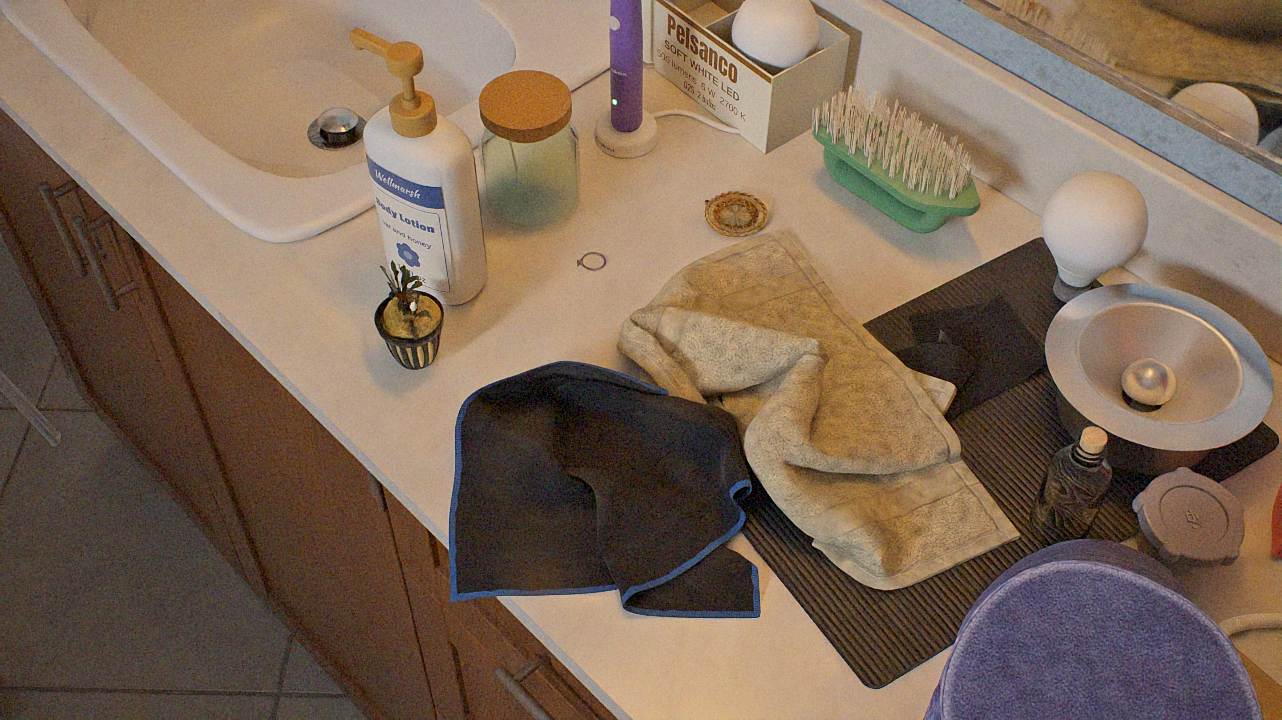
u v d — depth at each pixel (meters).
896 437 0.968
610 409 0.997
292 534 1.453
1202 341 0.983
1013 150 1.122
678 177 1.172
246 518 1.594
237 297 1.083
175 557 1.940
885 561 0.907
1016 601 0.787
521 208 1.148
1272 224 0.994
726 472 0.928
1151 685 0.759
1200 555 0.881
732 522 0.942
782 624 0.900
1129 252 0.998
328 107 1.451
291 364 1.040
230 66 1.481
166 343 1.375
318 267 1.104
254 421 1.307
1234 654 0.764
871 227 1.134
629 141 1.179
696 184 1.167
